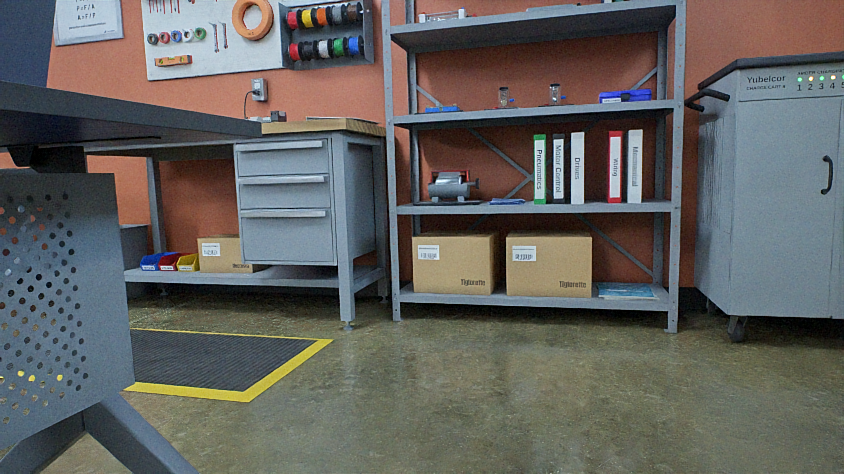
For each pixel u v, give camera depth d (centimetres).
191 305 286.9
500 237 269.1
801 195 179.5
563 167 223.1
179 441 136.2
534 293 231.2
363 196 259.1
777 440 127.3
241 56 292.4
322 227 228.8
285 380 175.7
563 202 224.9
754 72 180.2
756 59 177.4
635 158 215.4
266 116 273.2
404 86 272.3
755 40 229.3
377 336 221.2
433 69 267.3
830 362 176.1
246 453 129.3
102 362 70.6
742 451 123.0
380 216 272.8
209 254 271.6
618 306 218.2
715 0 231.4
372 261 288.9
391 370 181.9
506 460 122.6
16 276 59.3
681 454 122.6
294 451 129.6
